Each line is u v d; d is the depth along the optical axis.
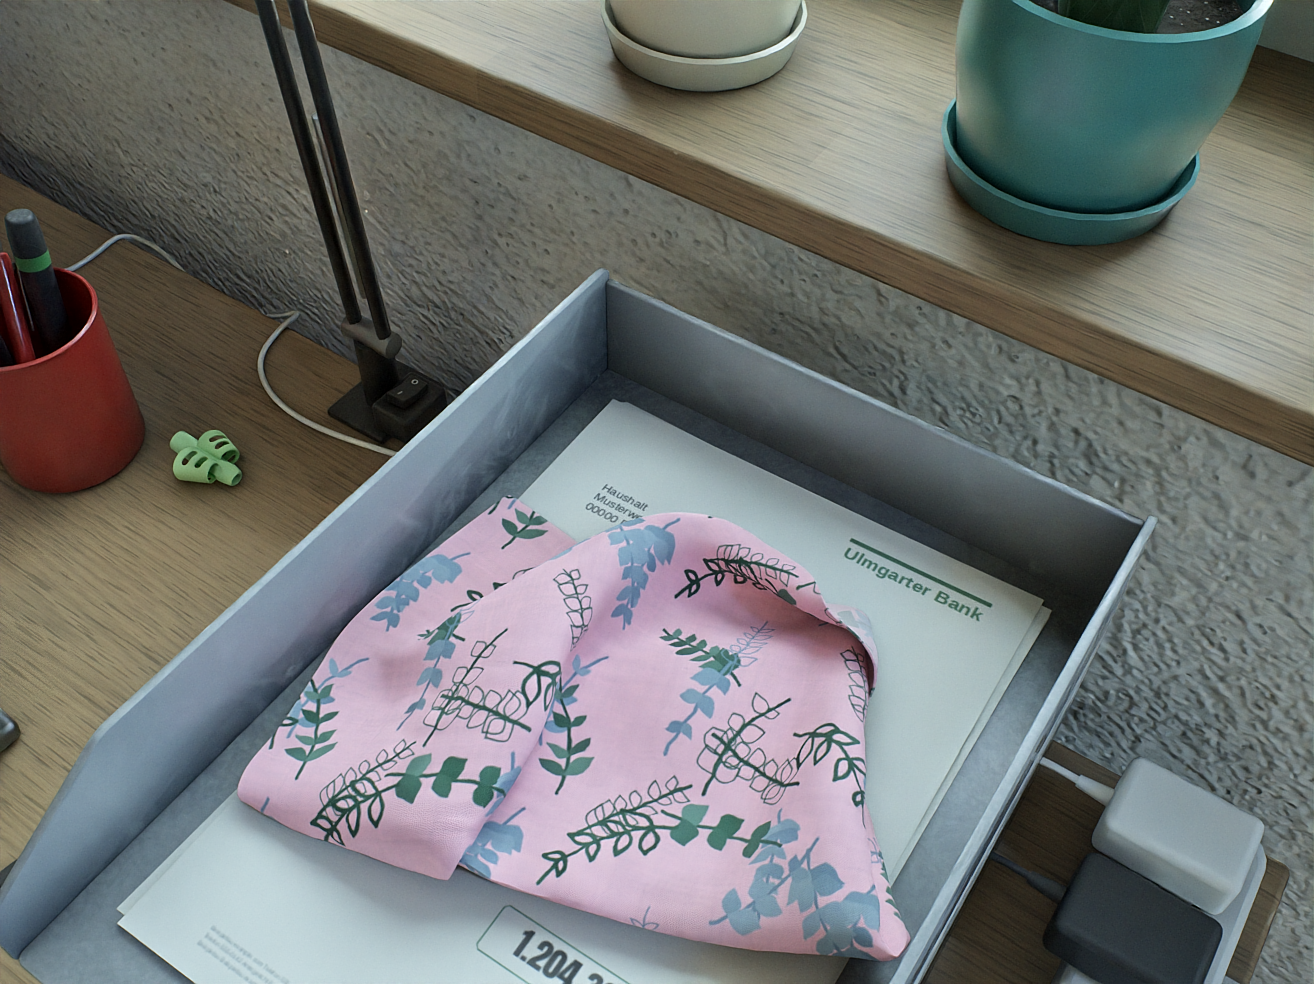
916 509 0.558
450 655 0.481
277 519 0.728
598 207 0.668
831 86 0.599
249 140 0.815
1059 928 0.514
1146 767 0.558
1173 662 0.639
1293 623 0.580
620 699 0.488
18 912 0.427
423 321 0.832
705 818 0.459
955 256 0.522
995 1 0.475
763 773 0.467
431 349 0.848
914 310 0.591
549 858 0.443
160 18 0.786
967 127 0.523
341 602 0.511
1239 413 0.484
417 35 0.621
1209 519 0.570
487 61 0.608
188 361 0.808
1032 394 0.582
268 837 0.461
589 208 0.673
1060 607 0.532
